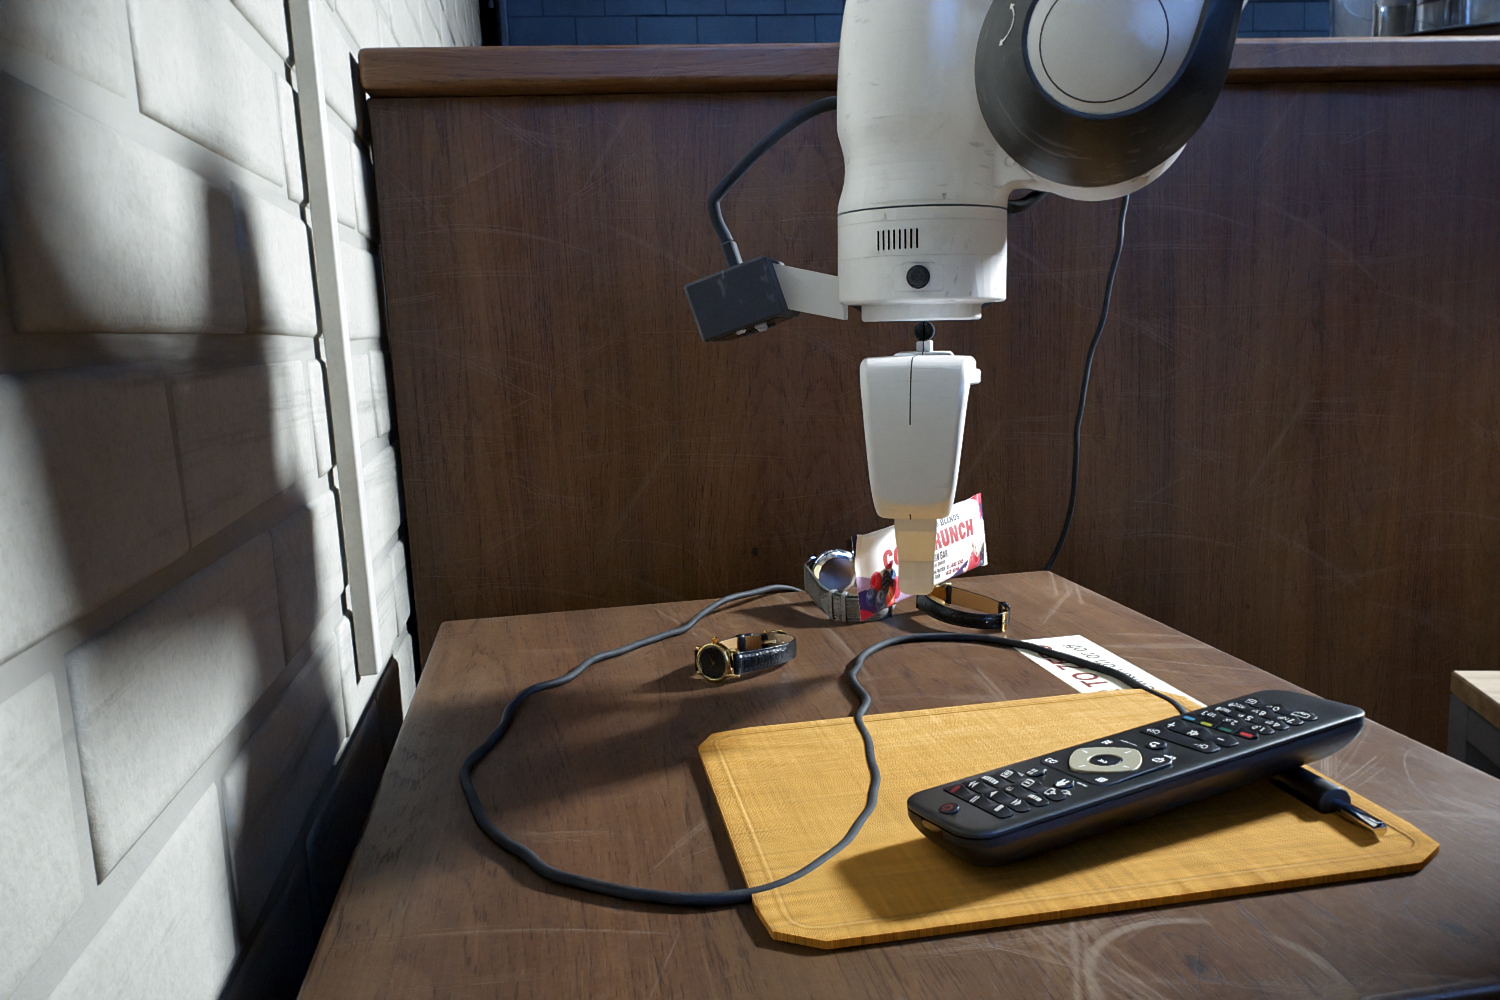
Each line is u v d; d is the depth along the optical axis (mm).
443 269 890
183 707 380
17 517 274
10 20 292
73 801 299
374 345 867
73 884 292
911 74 549
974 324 966
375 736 736
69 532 302
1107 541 1015
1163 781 429
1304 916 382
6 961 256
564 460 927
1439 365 1042
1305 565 1050
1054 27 451
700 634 776
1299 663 1065
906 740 550
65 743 297
